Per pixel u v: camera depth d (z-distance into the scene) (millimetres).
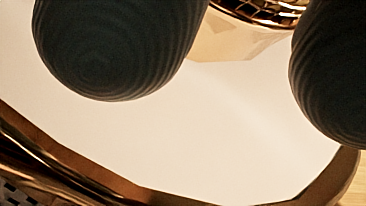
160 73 72
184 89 97
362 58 63
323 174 110
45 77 86
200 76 100
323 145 112
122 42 69
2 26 86
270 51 113
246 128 101
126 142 88
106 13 67
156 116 92
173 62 73
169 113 93
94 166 85
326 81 65
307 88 67
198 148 94
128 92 73
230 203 95
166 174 90
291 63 69
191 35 72
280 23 97
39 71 86
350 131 66
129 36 68
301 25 70
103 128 87
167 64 72
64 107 86
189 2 69
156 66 71
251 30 98
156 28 69
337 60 64
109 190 84
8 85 84
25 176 83
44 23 71
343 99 65
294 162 106
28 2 89
